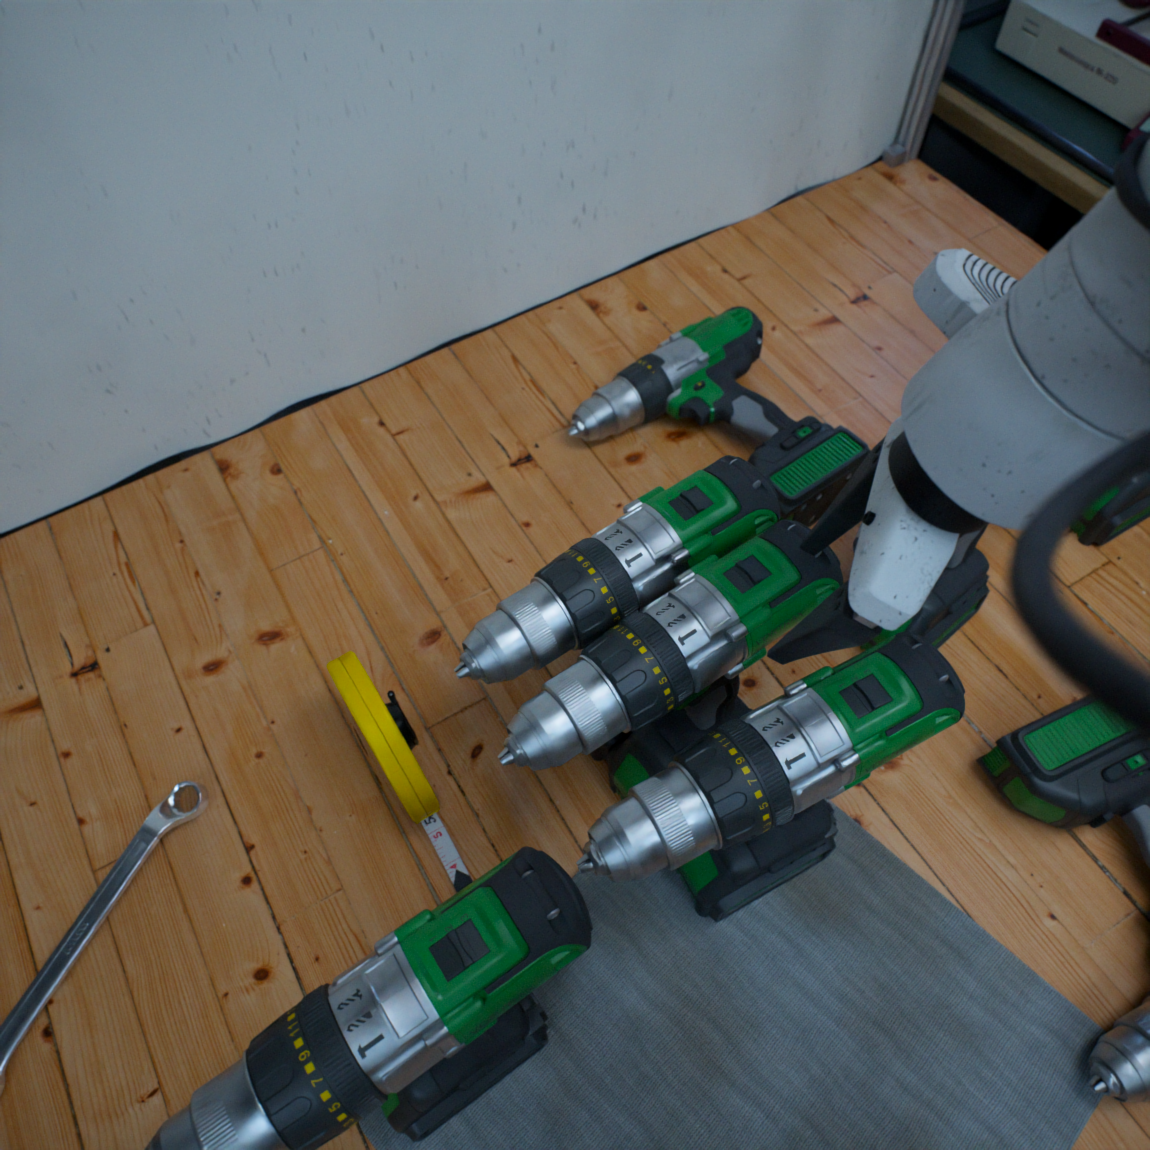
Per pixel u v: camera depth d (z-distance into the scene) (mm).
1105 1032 572
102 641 747
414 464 841
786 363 899
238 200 706
